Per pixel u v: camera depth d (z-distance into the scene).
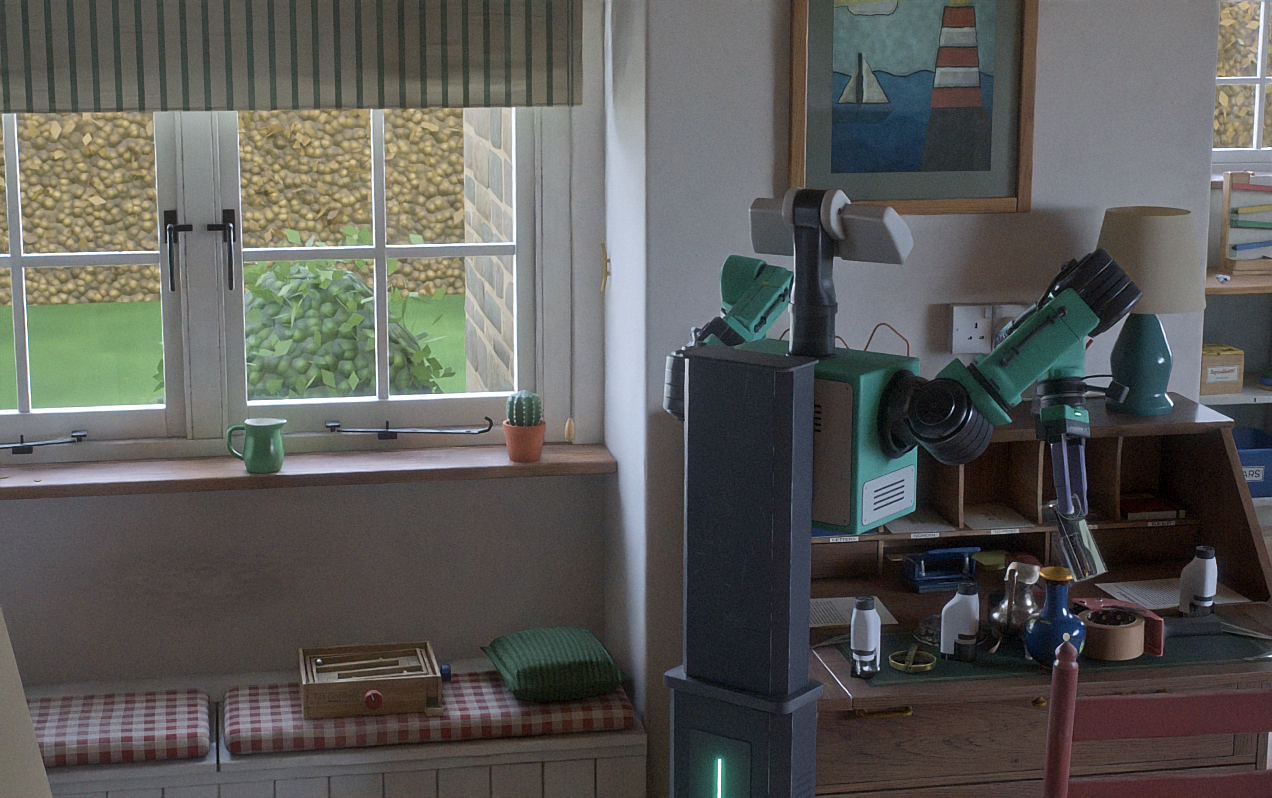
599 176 4.178
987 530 3.810
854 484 2.862
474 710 3.894
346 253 4.159
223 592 4.197
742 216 3.833
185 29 3.925
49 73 3.895
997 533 3.814
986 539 4.002
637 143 3.843
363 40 3.987
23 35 3.875
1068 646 2.904
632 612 4.049
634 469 3.979
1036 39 3.849
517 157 4.177
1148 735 2.957
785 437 2.792
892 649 3.402
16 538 4.103
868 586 3.728
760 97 3.798
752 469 2.817
